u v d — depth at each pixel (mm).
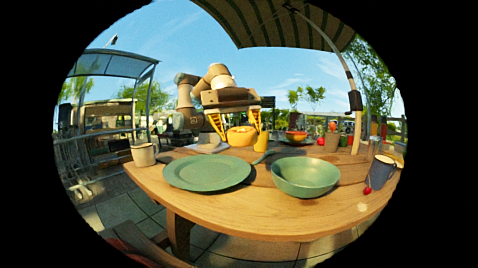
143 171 237
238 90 196
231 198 163
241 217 113
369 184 60
